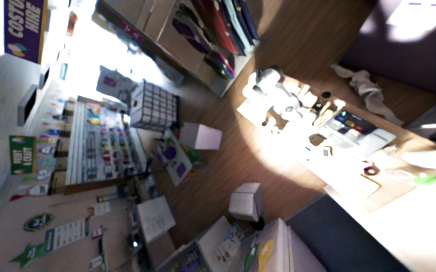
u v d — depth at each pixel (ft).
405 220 1.942
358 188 2.631
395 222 2.031
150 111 8.972
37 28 3.142
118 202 10.168
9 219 6.123
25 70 7.257
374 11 3.102
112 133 15.668
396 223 2.008
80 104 15.920
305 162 3.322
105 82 12.636
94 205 8.966
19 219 6.331
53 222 7.046
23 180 7.420
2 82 5.116
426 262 1.423
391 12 2.905
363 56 4.228
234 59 8.364
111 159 11.837
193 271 5.174
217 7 4.291
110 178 10.464
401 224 1.941
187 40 5.851
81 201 8.650
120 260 7.623
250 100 4.473
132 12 4.376
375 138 2.399
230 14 5.249
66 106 13.151
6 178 7.114
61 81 17.006
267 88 2.262
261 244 4.611
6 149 6.657
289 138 3.626
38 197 7.410
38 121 10.888
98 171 10.990
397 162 2.365
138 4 4.328
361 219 2.570
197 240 5.379
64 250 6.532
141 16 4.372
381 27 3.266
